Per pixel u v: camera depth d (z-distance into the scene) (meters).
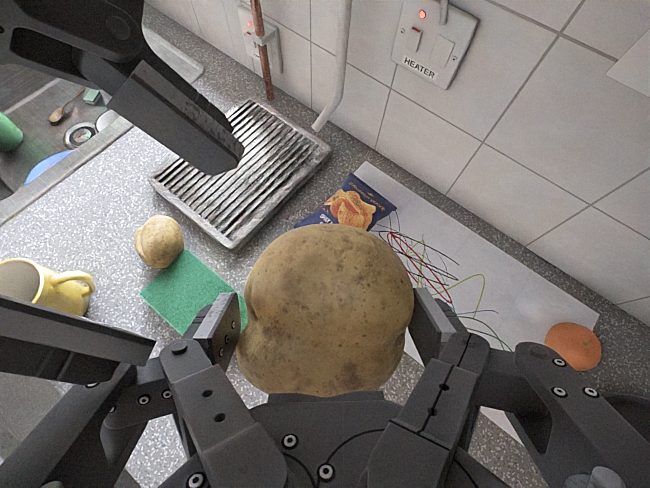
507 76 0.361
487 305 0.499
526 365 0.095
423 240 0.538
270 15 0.525
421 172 0.566
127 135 0.607
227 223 0.516
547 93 0.347
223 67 0.678
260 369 0.128
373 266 0.123
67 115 0.836
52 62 0.088
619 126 0.327
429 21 0.362
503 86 0.371
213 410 0.076
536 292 0.509
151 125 0.102
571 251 0.481
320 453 0.071
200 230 0.537
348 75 0.511
